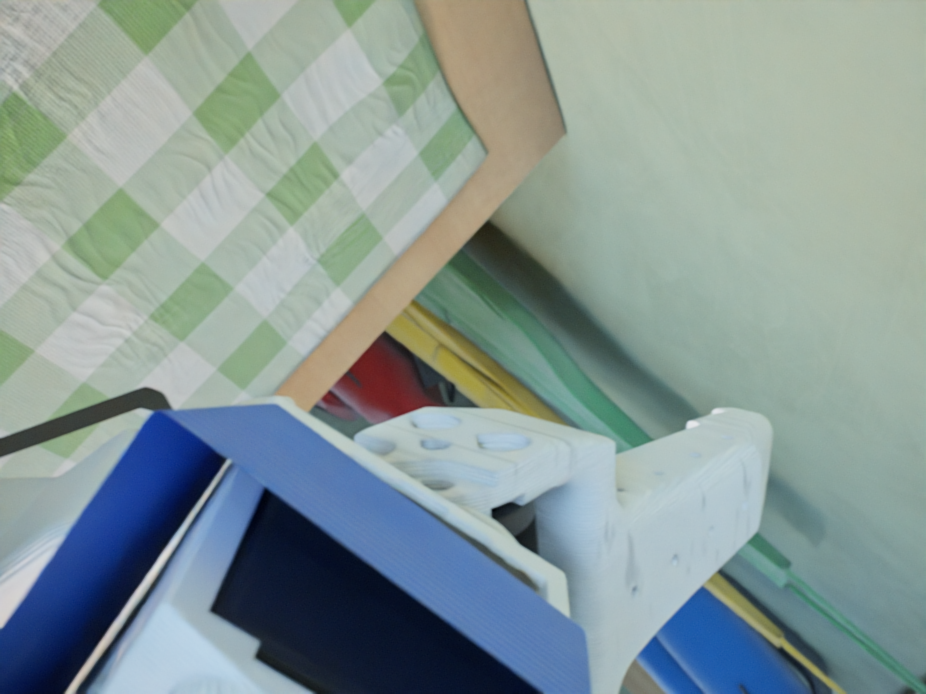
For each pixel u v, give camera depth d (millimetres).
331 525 75
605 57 638
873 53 443
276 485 75
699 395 1143
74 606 87
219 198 560
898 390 718
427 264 756
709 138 622
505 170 754
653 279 928
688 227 764
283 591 79
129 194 513
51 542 115
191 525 96
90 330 551
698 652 2110
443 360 1819
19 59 429
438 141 669
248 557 80
